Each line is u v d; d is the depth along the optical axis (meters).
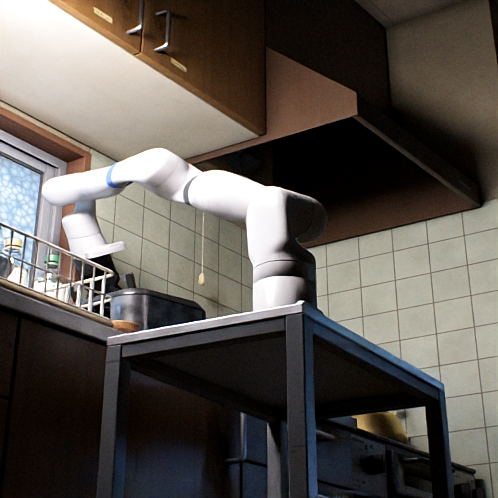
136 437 1.651
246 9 2.737
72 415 1.558
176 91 2.446
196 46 2.493
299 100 2.619
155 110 2.523
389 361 1.600
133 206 2.755
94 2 2.228
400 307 2.966
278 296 1.657
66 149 2.622
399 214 3.084
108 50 2.295
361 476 2.197
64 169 2.667
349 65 3.129
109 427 1.474
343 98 2.545
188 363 1.612
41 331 1.559
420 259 2.996
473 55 3.201
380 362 1.572
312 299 1.675
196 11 2.540
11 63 2.342
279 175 3.402
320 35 3.036
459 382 2.777
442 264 2.952
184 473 1.715
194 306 1.934
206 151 2.706
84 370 1.605
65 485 1.506
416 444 2.769
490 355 2.762
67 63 2.342
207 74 2.495
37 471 1.473
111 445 1.460
